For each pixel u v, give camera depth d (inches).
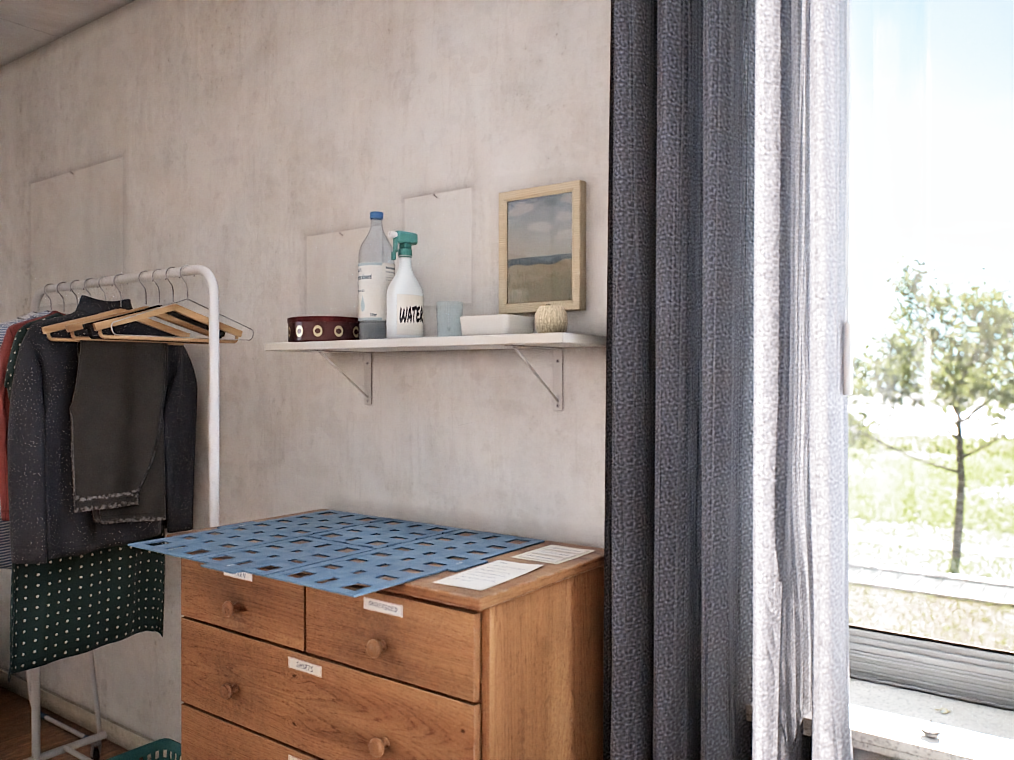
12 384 86.24
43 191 128.45
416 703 57.68
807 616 58.98
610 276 65.41
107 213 117.18
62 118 124.75
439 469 80.61
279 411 94.94
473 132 77.87
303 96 92.18
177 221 106.89
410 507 82.91
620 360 60.41
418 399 82.19
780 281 54.62
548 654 60.54
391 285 75.57
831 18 52.40
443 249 80.15
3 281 136.88
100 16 117.54
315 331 79.67
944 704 60.88
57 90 125.62
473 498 78.12
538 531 73.74
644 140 61.61
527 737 58.41
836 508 52.66
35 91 129.84
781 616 55.31
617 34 60.18
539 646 59.58
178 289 106.84
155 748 93.65
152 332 97.00
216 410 80.97
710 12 55.97
